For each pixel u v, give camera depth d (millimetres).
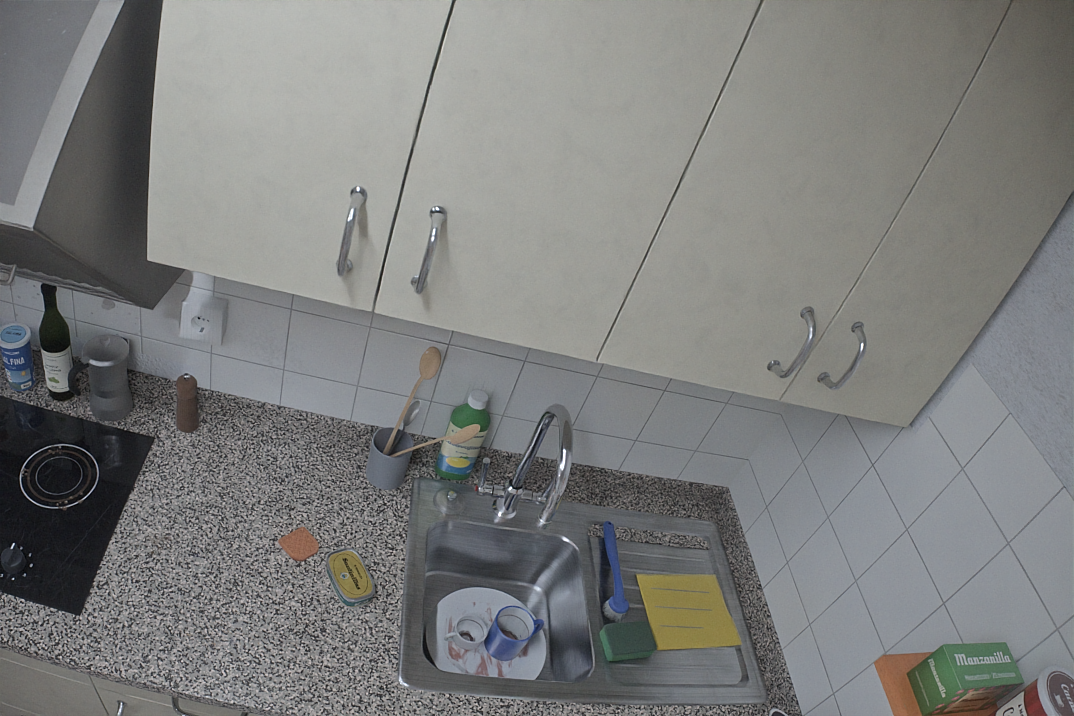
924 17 652
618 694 1100
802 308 881
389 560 1187
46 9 553
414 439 1393
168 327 1199
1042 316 843
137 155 742
